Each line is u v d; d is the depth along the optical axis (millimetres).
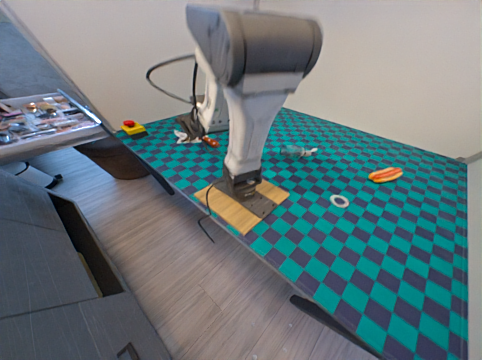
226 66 133
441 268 336
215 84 223
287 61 139
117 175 1236
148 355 432
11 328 269
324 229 390
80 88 529
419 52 525
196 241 970
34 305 323
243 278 838
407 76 577
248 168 313
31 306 317
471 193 490
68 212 808
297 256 341
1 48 1603
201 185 480
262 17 118
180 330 687
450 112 569
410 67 558
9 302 296
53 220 597
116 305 491
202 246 950
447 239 385
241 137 225
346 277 316
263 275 852
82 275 485
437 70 526
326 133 758
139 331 476
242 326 704
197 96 374
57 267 440
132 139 641
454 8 439
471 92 513
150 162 548
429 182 533
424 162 617
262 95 165
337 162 593
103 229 1001
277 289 809
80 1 419
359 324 266
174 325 697
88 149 974
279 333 693
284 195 450
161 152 593
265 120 203
